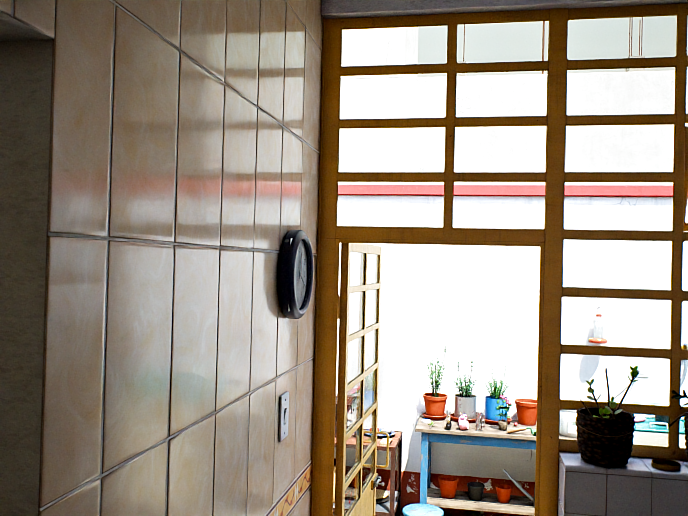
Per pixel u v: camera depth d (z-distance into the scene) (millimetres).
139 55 970
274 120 1619
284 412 1735
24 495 775
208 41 1215
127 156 943
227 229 1328
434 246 5112
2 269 785
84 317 848
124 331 946
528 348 4971
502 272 5015
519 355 4983
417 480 5107
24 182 781
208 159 1227
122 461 949
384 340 5171
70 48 806
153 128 1017
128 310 956
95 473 881
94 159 862
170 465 1100
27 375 776
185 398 1152
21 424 777
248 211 1448
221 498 1329
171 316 1091
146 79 992
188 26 1130
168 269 1076
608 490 1789
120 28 917
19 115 784
